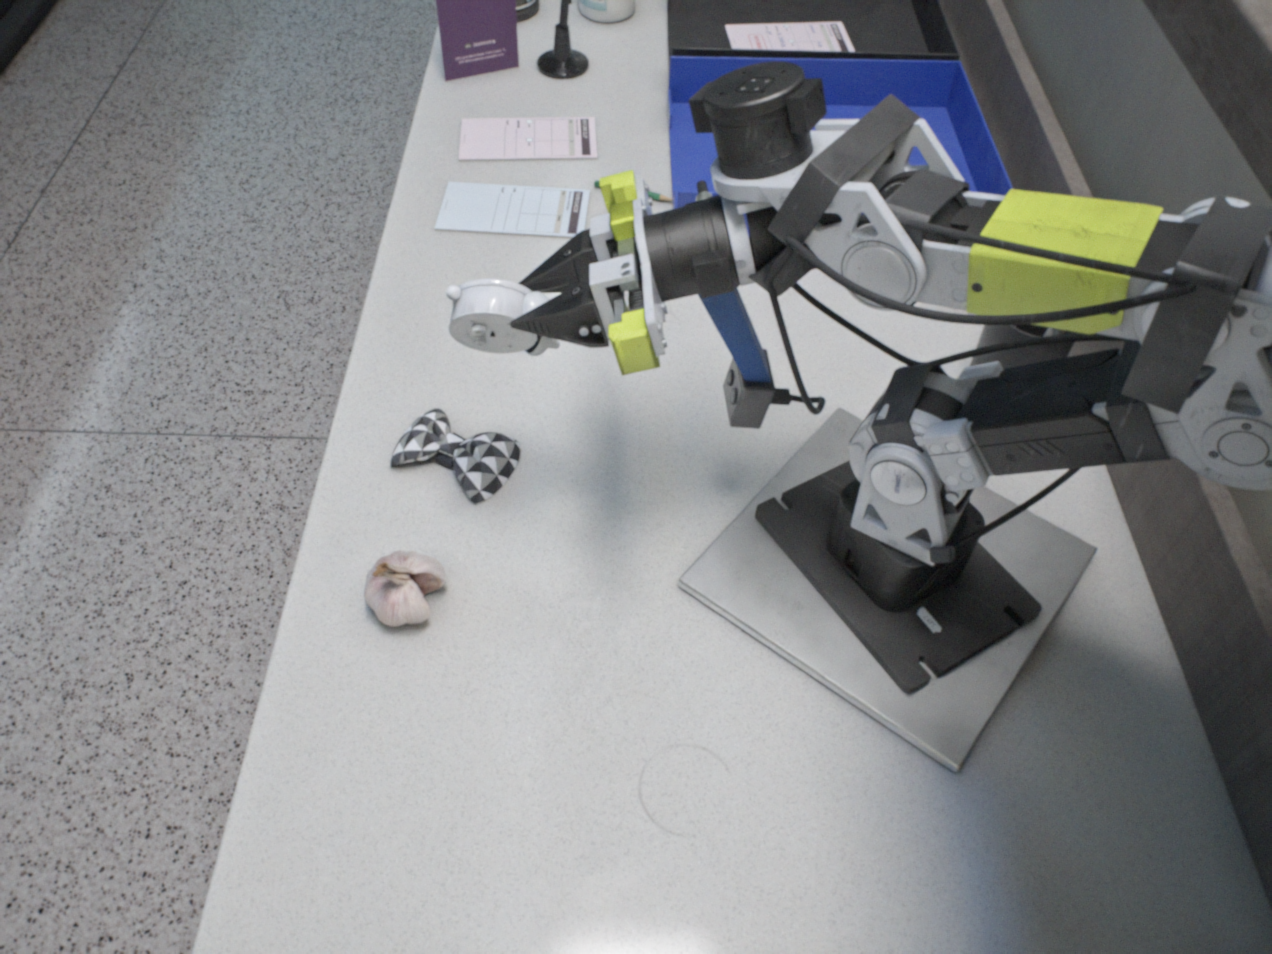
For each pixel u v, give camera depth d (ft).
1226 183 2.519
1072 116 3.392
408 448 2.714
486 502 2.691
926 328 3.143
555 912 2.036
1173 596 2.440
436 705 2.318
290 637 2.425
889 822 2.160
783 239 1.887
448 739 2.266
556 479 2.743
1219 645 2.251
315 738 2.264
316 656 2.394
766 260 2.009
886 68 3.805
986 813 2.175
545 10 4.399
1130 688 2.368
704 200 2.142
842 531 2.435
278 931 2.006
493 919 2.026
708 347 3.077
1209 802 2.197
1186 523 2.393
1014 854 2.121
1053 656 2.419
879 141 1.834
